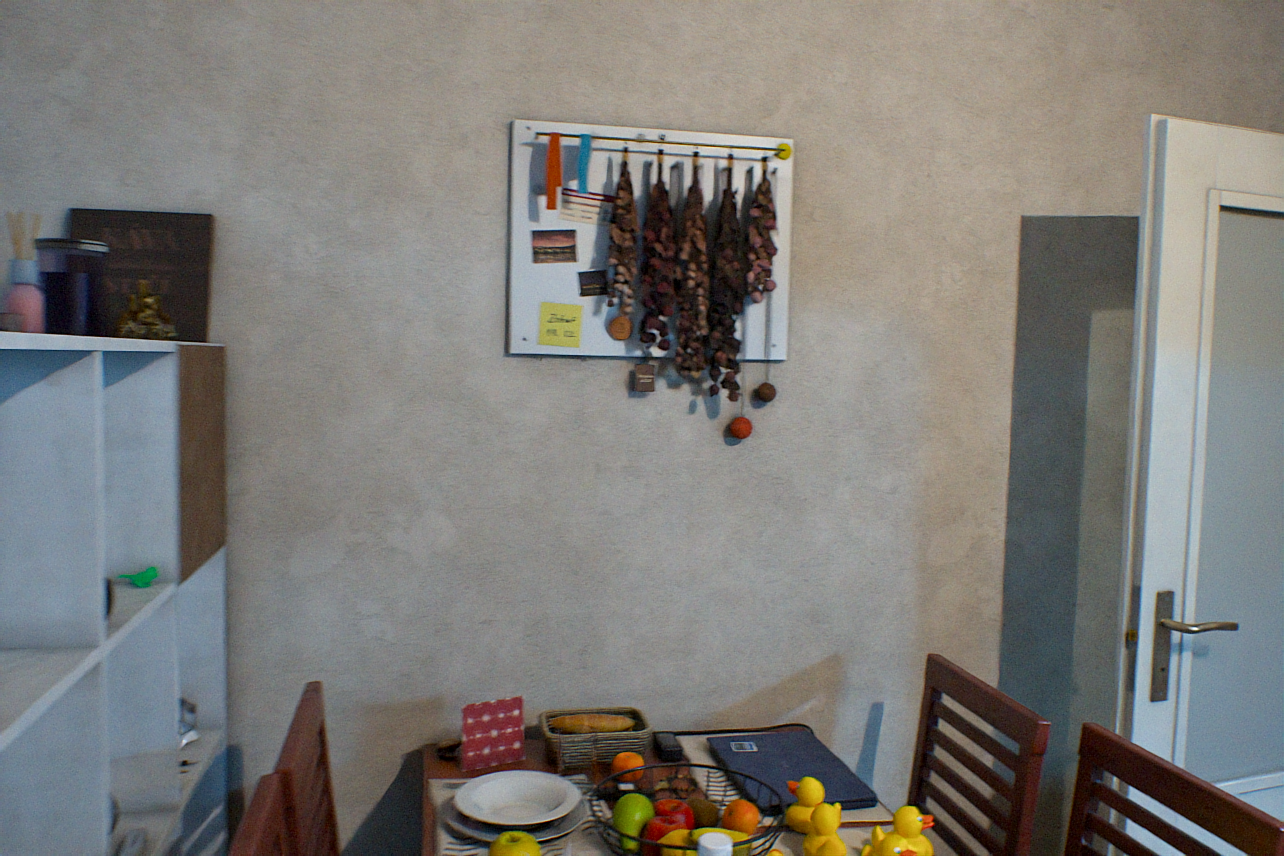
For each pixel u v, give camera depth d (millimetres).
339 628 2028
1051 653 2348
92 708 1219
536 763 1951
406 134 1986
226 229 1934
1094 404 2324
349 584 2026
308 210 1961
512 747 1953
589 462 2103
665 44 2073
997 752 1793
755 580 2193
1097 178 2285
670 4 2069
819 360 2186
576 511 2105
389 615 2046
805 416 2189
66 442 1193
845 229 2177
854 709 2260
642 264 2039
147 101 1890
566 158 2031
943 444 2257
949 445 2260
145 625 1573
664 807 1609
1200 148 1845
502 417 2062
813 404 2190
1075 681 2366
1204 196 1856
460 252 2023
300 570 2005
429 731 2078
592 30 2042
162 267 1880
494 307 2043
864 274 2192
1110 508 2351
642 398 2116
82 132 1872
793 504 2197
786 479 2190
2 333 922
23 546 1191
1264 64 2350
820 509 2210
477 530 2068
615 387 2103
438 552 2056
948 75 2198
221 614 1947
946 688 1977
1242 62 2338
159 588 1524
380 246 1992
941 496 2265
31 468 1187
